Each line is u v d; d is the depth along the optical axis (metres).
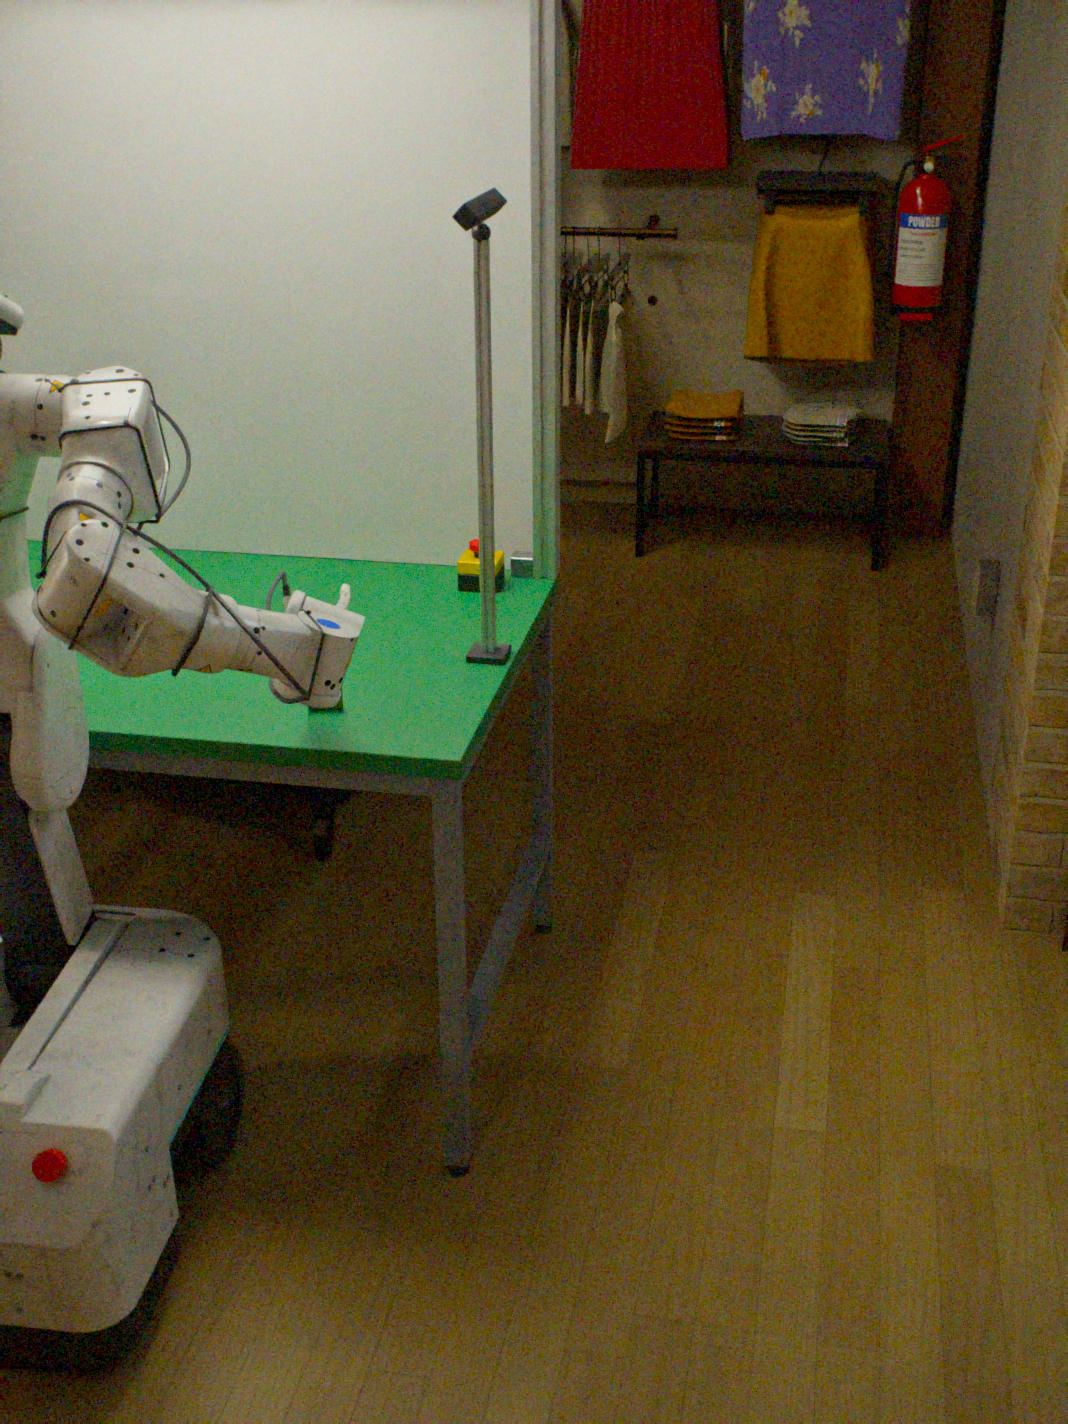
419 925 3.180
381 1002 2.947
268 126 2.666
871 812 3.584
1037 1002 2.931
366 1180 2.519
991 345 4.313
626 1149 2.579
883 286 5.090
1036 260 3.392
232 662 1.888
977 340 4.795
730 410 4.931
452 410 2.801
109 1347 2.124
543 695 2.939
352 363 2.802
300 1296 2.302
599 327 5.001
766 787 3.695
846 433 4.939
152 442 2.012
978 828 3.514
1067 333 2.826
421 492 2.874
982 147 4.948
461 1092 2.455
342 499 2.908
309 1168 2.545
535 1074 2.754
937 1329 2.237
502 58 2.553
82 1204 2.046
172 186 2.738
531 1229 2.419
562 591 4.844
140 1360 2.199
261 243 2.748
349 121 2.638
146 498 1.964
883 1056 2.791
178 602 1.818
